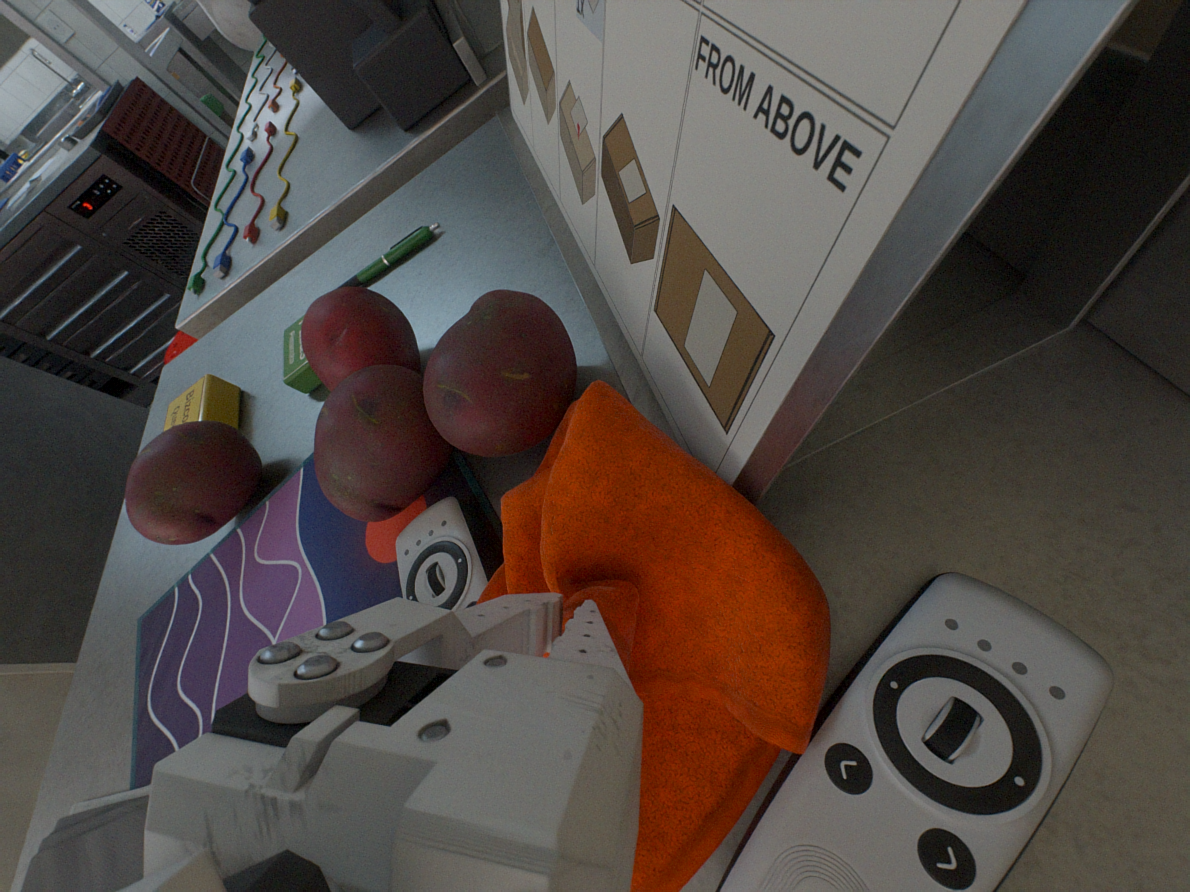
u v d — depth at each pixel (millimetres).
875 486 173
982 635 129
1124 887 114
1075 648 121
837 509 175
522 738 63
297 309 442
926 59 71
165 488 291
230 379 442
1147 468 143
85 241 2017
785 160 104
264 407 392
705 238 145
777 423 132
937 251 77
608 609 152
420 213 416
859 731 131
